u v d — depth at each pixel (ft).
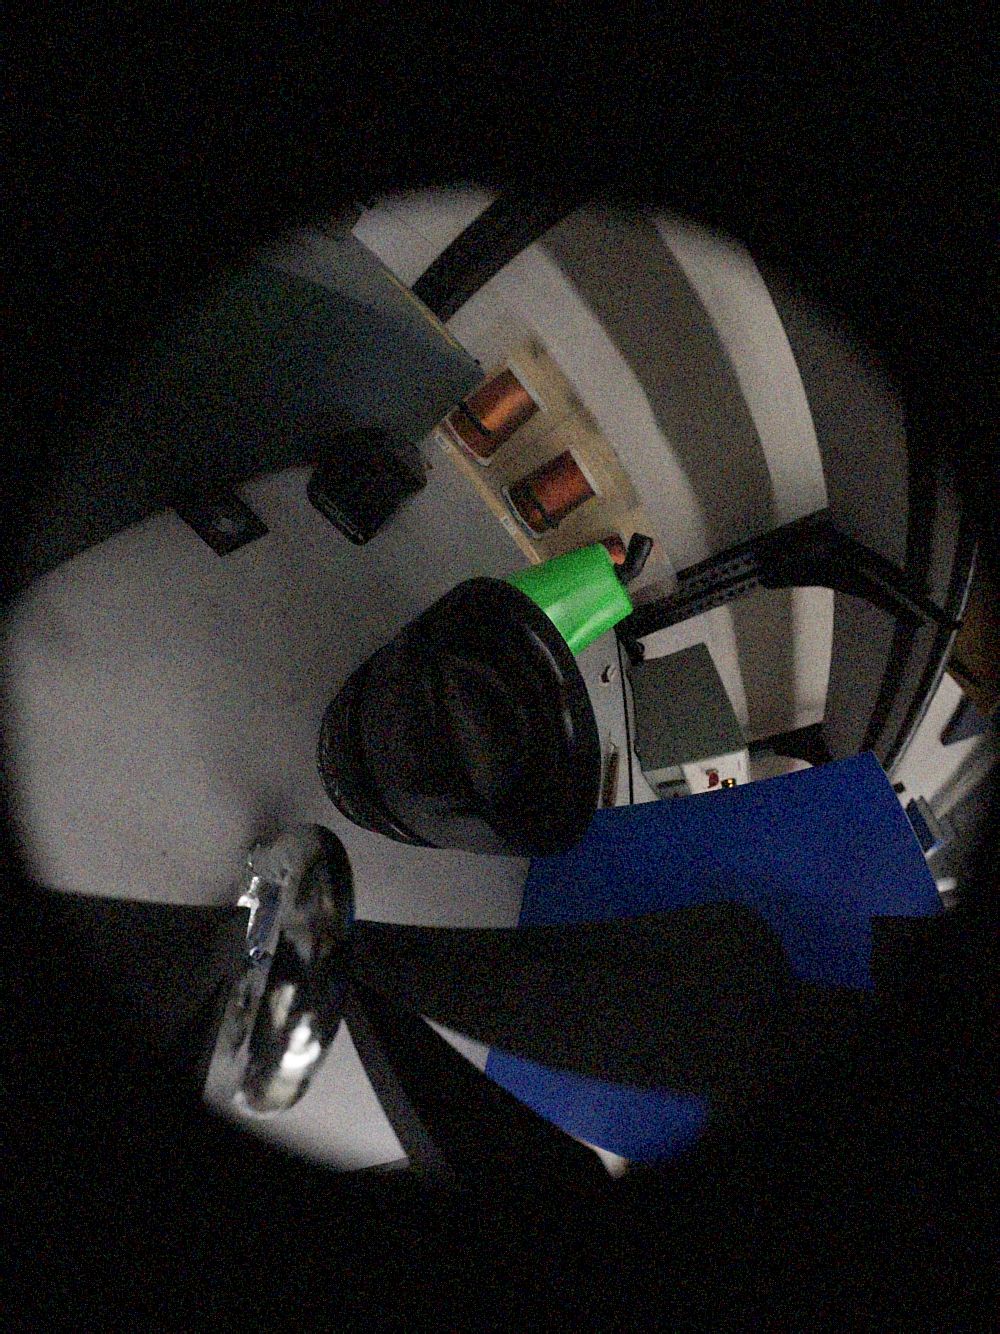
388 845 0.370
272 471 0.373
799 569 1.400
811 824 0.293
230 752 0.257
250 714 0.286
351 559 0.470
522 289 1.002
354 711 0.238
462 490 0.908
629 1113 0.175
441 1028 0.298
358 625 0.447
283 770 0.299
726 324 0.864
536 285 0.973
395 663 0.190
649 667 1.939
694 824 0.423
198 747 0.231
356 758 0.226
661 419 1.406
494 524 1.014
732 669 2.631
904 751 1.029
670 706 1.622
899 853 0.185
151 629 0.213
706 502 1.693
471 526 0.865
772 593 1.973
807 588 1.820
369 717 0.202
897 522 0.659
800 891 0.253
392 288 0.308
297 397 0.261
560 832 0.227
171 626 0.232
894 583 0.827
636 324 1.030
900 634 0.825
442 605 0.184
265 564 0.342
